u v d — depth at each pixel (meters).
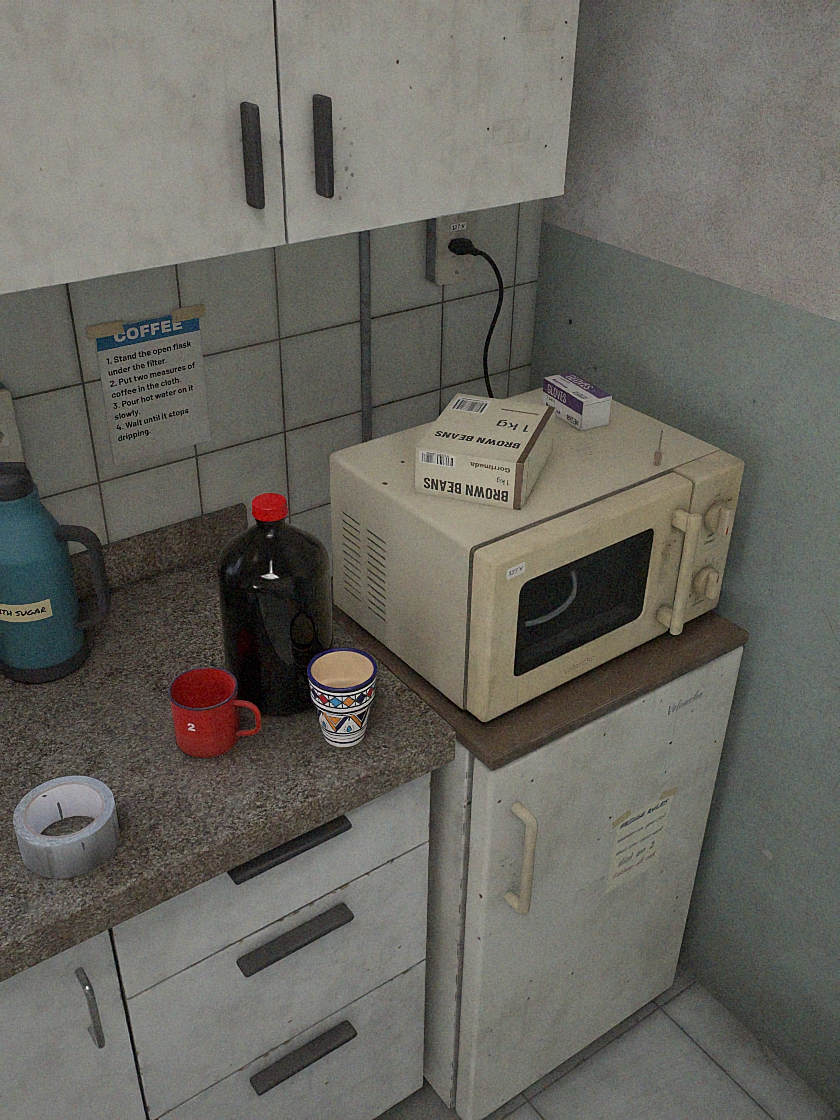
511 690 1.396
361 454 1.494
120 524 1.598
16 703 1.400
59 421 1.473
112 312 1.449
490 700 1.378
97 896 1.139
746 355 1.548
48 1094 1.275
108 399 1.499
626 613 1.491
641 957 1.886
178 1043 1.373
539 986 1.711
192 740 1.302
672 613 1.500
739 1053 1.966
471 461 1.353
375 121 1.180
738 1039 1.989
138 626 1.545
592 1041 1.924
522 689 1.410
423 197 1.259
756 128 1.426
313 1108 1.628
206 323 1.536
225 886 1.294
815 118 1.354
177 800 1.256
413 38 1.163
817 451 1.498
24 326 1.389
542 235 1.819
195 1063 1.412
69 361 1.444
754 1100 1.891
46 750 1.326
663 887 1.815
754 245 1.482
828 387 1.453
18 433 1.411
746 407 1.576
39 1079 1.255
